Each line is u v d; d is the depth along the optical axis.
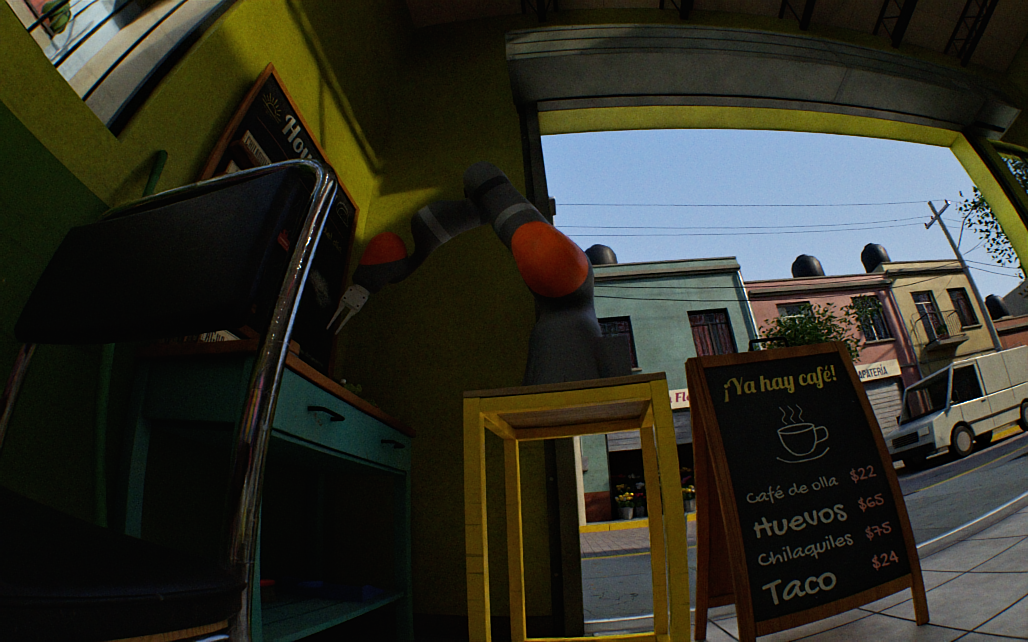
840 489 0.869
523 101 2.366
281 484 1.248
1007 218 1.844
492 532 1.459
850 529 0.796
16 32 0.350
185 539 0.790
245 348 0.725
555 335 0.982
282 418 0.752
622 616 1.422
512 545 1.006
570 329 0.983
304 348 1.480
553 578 1.353
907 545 0.715
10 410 0.272
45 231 0.529
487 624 0.651
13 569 0.068
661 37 2.099
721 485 0.943
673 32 2.126
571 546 1.347
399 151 2.421
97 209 0.659
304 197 1.535
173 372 0.749
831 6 2.679
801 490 0.895
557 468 1.480
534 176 2.105
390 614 1.332
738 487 0.936
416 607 1.347
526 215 1.186
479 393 0.848
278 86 1.311
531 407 0.818
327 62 1.729
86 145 0.606
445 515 1.505
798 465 0.938
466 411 0.837
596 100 2.341
